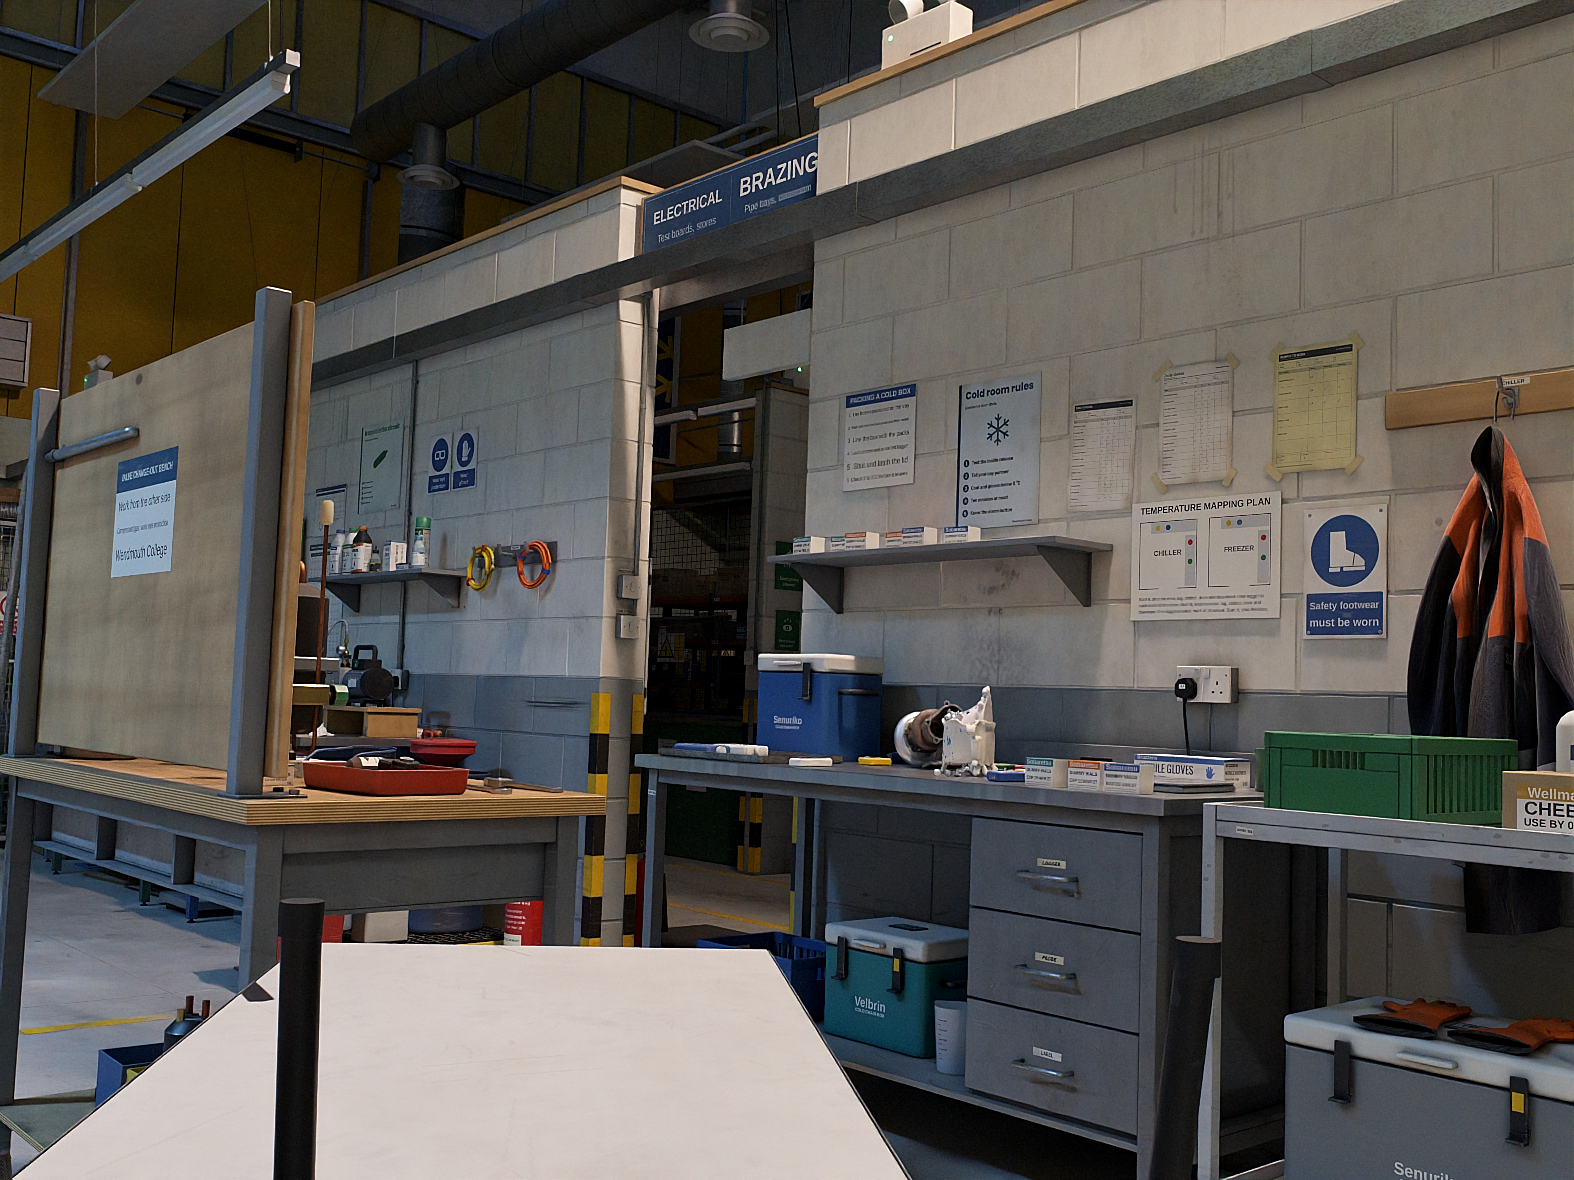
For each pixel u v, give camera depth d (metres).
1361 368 3.437
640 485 5.720
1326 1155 2.718
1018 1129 3.832
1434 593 3.149
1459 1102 2.550
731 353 5.598
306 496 7.663
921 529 4.186
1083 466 4.003
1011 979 3.245
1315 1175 2.731
